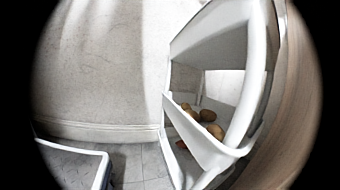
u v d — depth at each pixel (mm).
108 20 227
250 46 59
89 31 203
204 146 102
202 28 128
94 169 106
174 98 426
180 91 480
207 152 95
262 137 295
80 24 169
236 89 511
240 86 481
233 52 143
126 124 388
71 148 115
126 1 227
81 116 266
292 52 102
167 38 369
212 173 84
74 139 241
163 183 224
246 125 65
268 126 278
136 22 286
